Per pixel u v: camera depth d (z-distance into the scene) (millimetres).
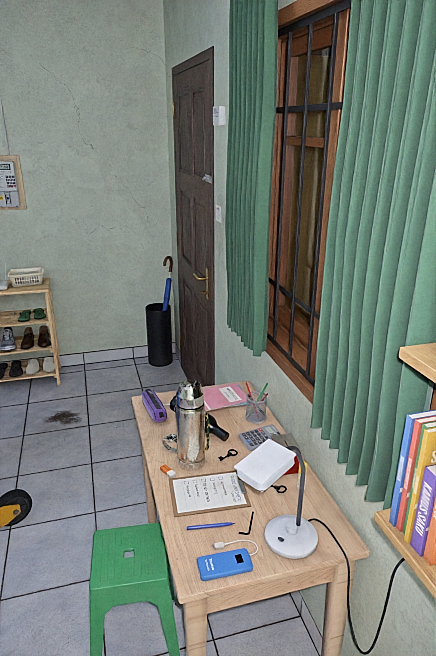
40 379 3776
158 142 3545
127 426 3186
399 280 967
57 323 3829
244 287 1938
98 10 3158
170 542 1363
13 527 2391
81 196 3537
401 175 933
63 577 2127
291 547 1317
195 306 3222
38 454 2918
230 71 1824
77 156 3434
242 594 1318
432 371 745
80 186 3511
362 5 1001
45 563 2195
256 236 1721
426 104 852
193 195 2956
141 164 3569
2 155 3292
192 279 3212
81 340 3932
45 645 1852
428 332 953
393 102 938
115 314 3930
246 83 1666
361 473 1196
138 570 1623
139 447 2979
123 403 3450
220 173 2388
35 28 3102
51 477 2728
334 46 1306
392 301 1030
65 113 3318
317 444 1638
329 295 1287
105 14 3176
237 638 1875
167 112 3474
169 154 3561
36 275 3456
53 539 2322
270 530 1373
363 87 1052
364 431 1206
